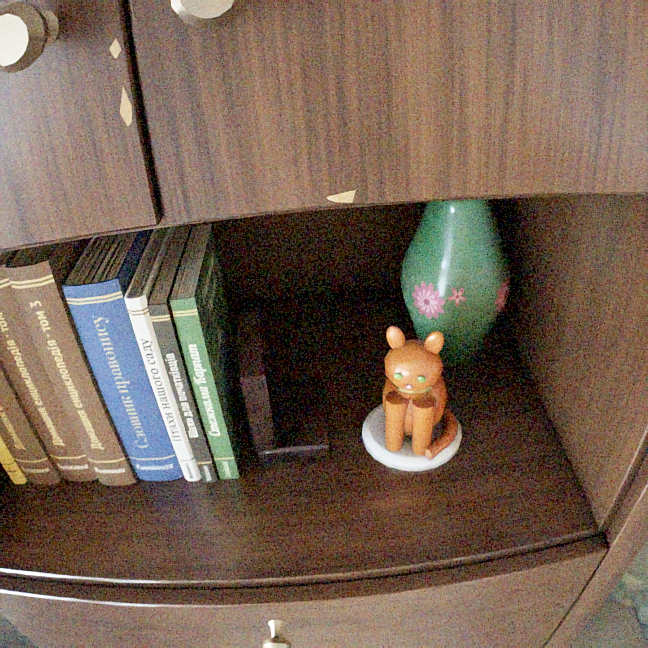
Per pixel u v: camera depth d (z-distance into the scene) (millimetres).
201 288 419
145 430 463
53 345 400
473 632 475
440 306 544
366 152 204
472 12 174
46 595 401
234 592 412
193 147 198
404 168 209
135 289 402
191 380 433
